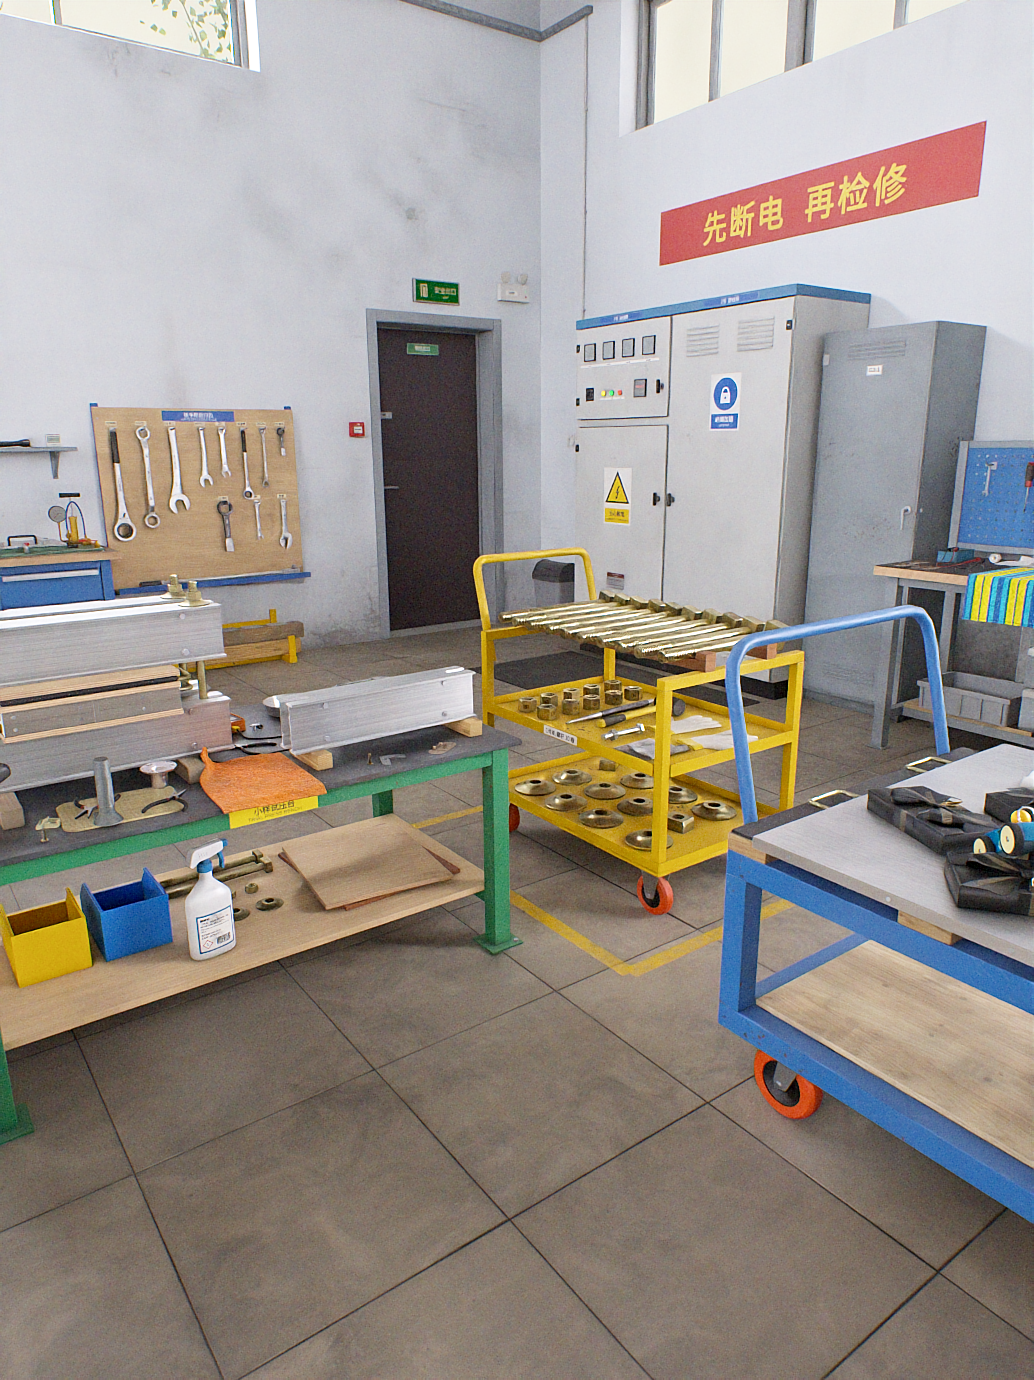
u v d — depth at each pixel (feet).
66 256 15.993
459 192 20.020
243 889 8.077
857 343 13.987
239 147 17.251
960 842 5.169
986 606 11.592
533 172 20.974
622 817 9.495
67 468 16.684
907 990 6.084
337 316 19.012
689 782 10.480
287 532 19.125
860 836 5.433
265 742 7.613
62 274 16.013
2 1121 5.952
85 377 16.550
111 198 16.207
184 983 6.673
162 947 7.153
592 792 10.152
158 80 16.253
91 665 6.456
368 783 7.045
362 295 19.230
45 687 6.113
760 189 16.461
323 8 17.608
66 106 15.543
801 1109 5.925
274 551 19.131
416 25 18.717
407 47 18.703
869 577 14.458
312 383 18.997
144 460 17.161
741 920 5.768
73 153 15.740
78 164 15.815
